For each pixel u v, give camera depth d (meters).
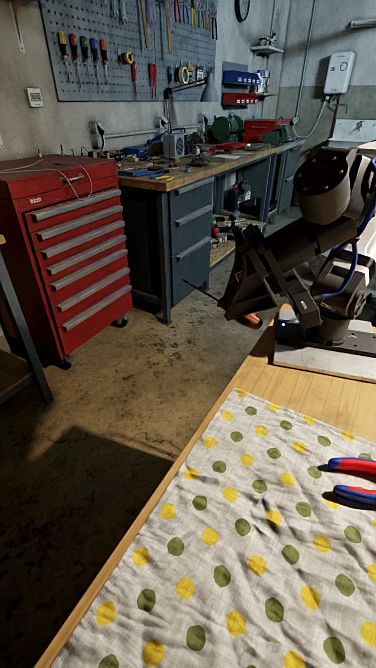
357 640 0.298
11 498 1.252
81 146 1.954
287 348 0.633
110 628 0.305
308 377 0.582
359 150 0.445
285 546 0.361
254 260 0.412
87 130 1.956
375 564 0.347
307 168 0.366
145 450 1.423
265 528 0.376
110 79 1.973
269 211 3.712
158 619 0.310
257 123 3.102
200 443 0.469
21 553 1.100
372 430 0.489
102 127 1.940
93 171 1.526
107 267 1.780
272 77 4.006
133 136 2.295
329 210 0.369
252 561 0.349
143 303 2.450
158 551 0.357
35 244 1.359
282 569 0.343
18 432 1.500
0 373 1.503
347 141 3.921
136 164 2.009
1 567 1.067
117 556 0.354
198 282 2.392
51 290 1.500
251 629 0.305
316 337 0.631
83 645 0.296
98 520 1.187
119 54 1.971
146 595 0.325
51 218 1.387
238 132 3.095
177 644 0.296
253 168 3.818
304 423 0.498
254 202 3.926
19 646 0.913
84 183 1.503
